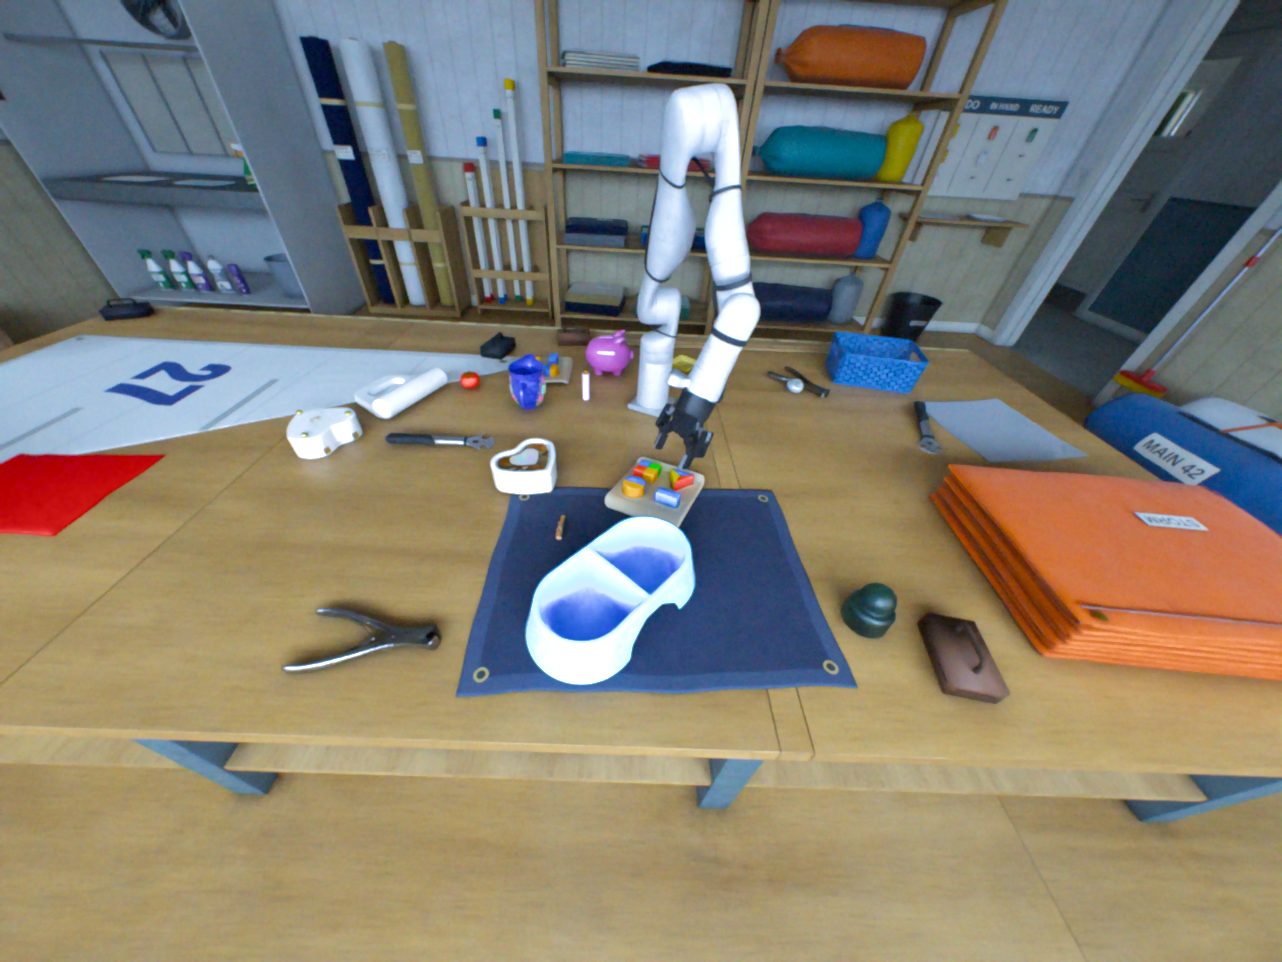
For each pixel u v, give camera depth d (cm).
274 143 258.0
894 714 61.8
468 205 310.0
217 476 93.9
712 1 249.6
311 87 276.4
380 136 273.7
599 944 83.7
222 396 119.3
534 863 92.3
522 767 90.2
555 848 94.4
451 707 59.6
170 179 273.9
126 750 89.0
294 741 57.1
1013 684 66.2
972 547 86.8
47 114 250.5
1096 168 280.8
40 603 68.6
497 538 84.0
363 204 298.4
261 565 76.4
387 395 112.7
